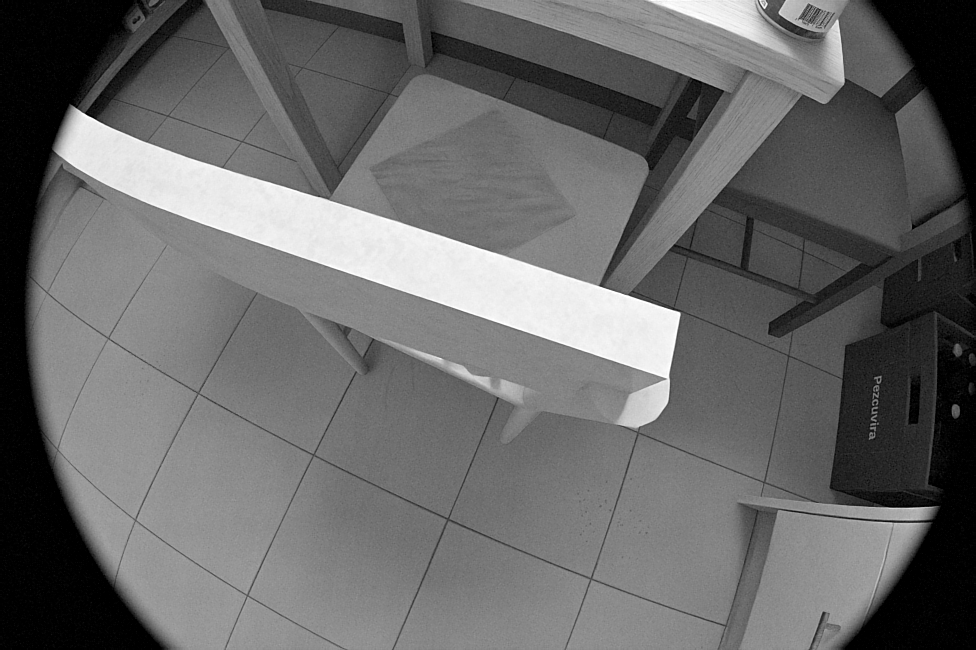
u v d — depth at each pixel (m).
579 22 0.442
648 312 0.106
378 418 0.936
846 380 0.999
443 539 0.860
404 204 0.597
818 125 0.699
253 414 0.923
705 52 0.378
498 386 0.519
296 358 0.970
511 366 0.146
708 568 0.858
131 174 0.114
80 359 0.934
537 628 0.809
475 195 0.608
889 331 0.901
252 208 0.111
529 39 1.160
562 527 0.878
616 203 0.616
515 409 0.598
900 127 0.893
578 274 0.575
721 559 0.865
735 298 1.075
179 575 0.795
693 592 0.841
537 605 0.824
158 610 0.761
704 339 1.034
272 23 1.349
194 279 1.023
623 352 0.103
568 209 0.607
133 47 1.155
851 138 0.696
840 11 0.321
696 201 0.592
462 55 1.286
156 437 0.890
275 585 0.808
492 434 0.936
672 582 0.847
